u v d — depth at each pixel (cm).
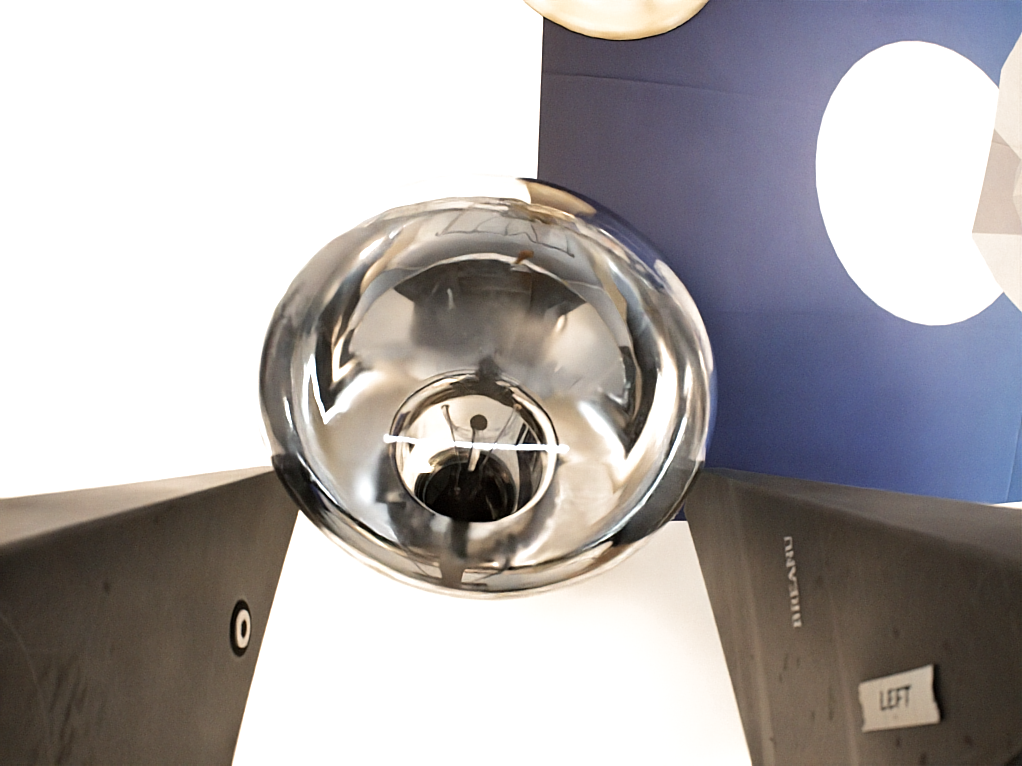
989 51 22.2
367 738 23.8
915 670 5.0
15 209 19.7
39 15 18.7
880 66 21.9
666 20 20.3
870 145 22.3
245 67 19.9
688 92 21.4
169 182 20.2
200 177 20.3
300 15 19.8
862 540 6.2
